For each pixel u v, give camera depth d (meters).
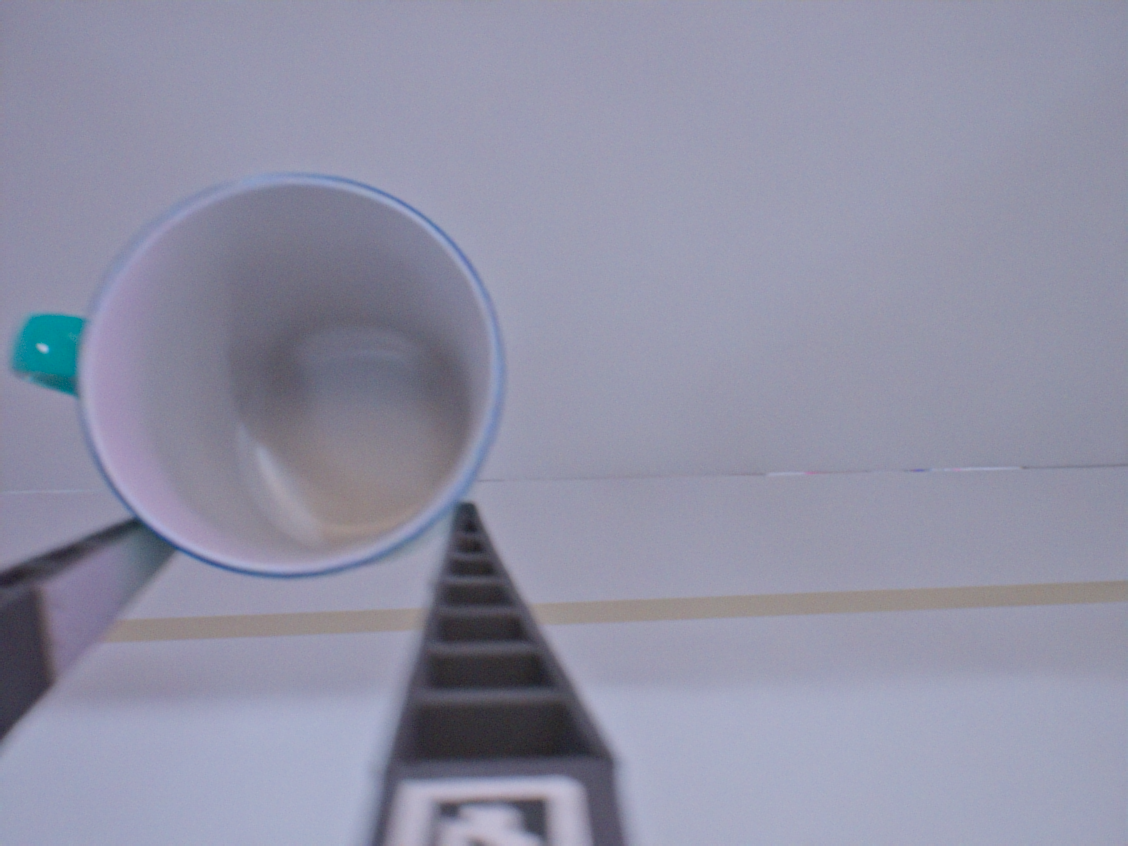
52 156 0.686
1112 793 0.560
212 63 0.657
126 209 0.709
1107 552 0.766
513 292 0.760
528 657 0.111
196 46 0.650
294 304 0.235
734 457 0.859
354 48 0.655
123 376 0.177
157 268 0.178
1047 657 0.660
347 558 0.167
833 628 0.686
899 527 0.796
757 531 0.791
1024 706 0.620
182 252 0.180
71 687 0.635
